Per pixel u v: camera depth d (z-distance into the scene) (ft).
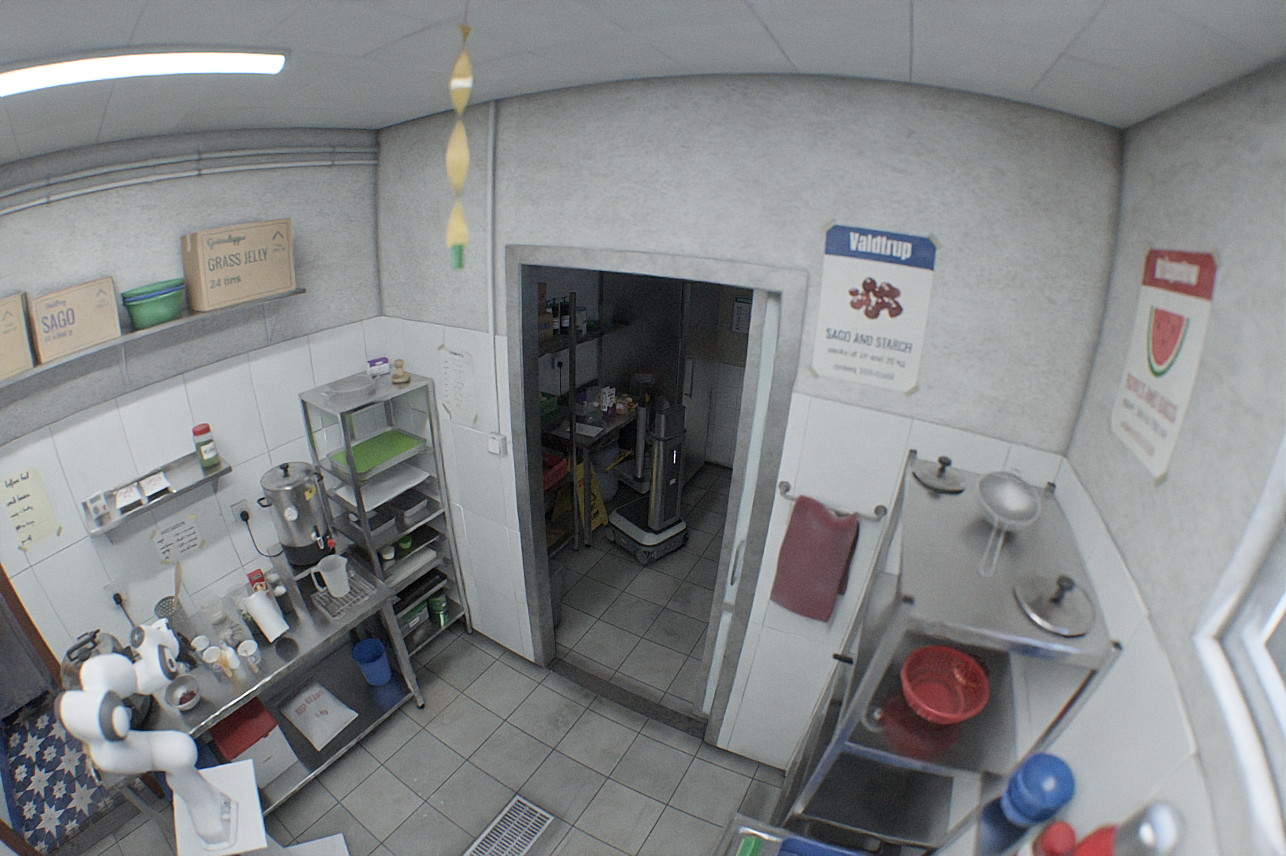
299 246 5.764
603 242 5.182
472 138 5.534
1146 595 1.798
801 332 4.525
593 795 6.032
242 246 4.344
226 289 4.291
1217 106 1.187
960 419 4.034
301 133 5.221
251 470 5.719
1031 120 2.922
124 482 3.937
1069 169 2.895
